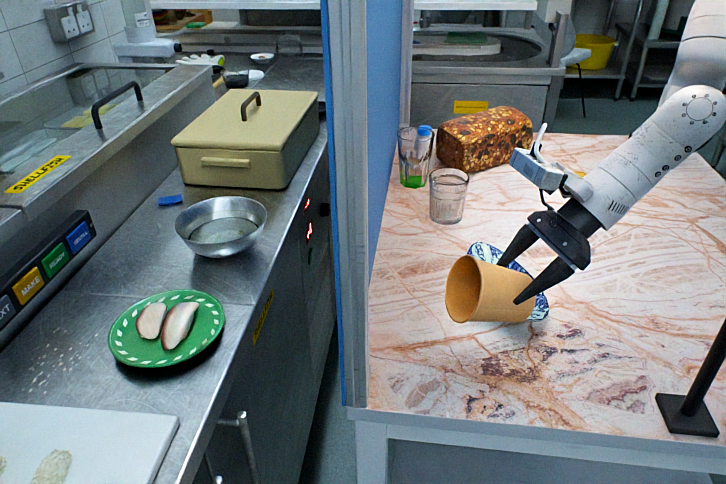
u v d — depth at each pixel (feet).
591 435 2.254
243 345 2.307
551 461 3.942
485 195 4.039
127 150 3.154
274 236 2.961
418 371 2.544
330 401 5.393
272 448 3.297
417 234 3.585
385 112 3.495
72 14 4.456
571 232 2.240
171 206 3.274
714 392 2.409
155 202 3.321
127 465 1.713
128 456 1.741
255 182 3.416
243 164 3.294
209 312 2.349
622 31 13.623
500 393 2.424
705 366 2.107
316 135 4.187
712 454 2.215
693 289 3.039
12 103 3.683
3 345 2.267
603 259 3.304
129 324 2.290
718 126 2.032
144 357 2.122
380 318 2.871
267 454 3.183
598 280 3.124
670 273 3.170
